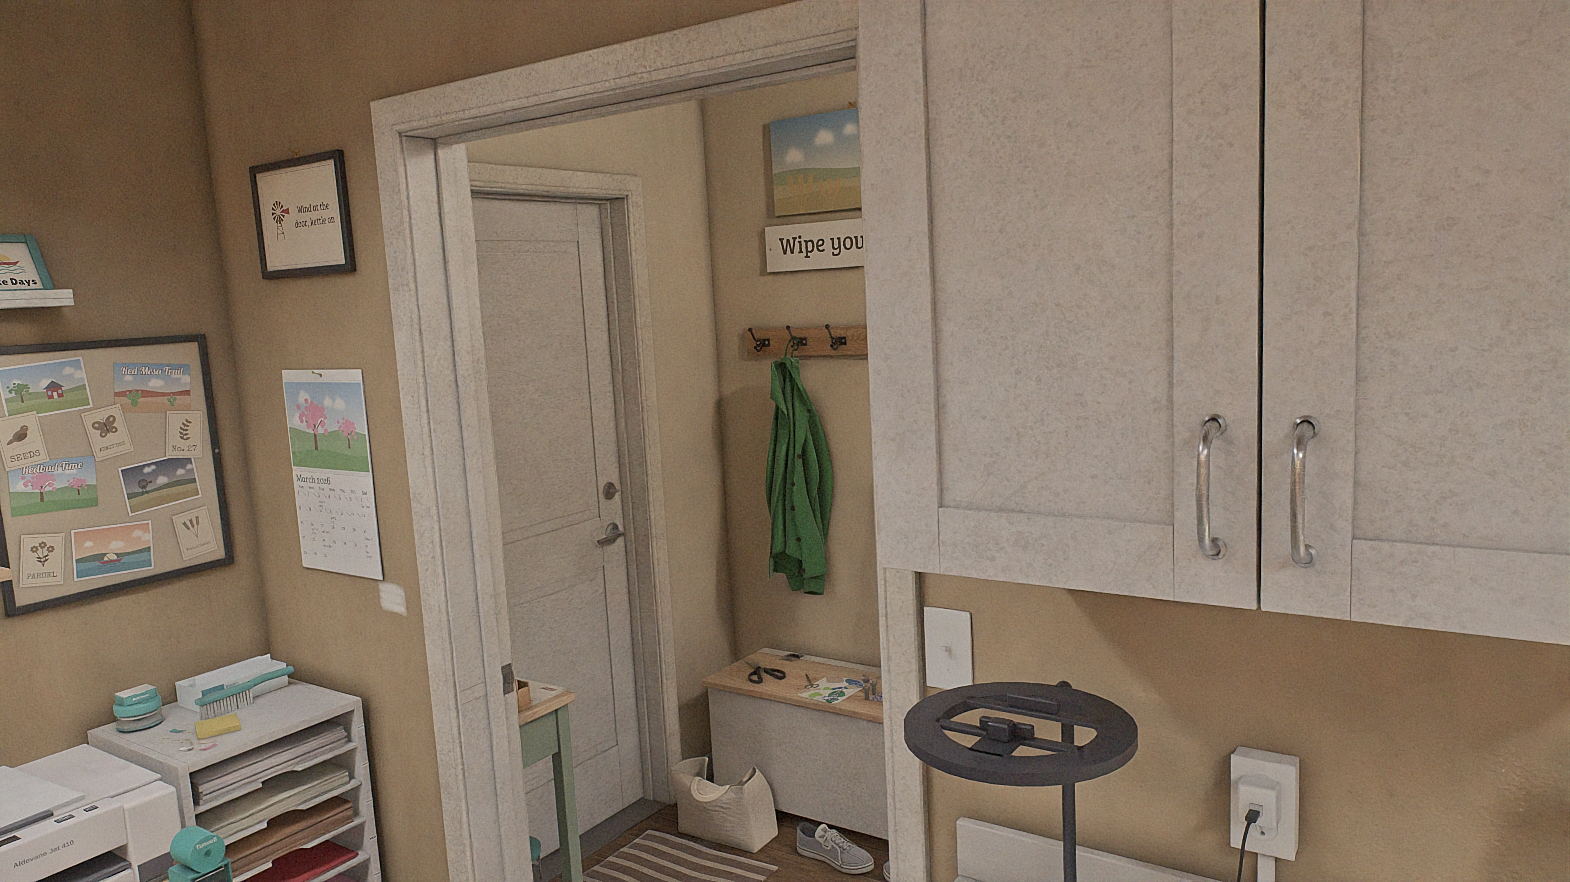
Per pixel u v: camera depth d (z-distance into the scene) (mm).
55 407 2132
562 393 3399
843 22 1442
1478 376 844
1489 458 847
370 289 2116
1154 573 1001
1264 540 943
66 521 2155
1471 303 839
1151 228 966
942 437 1113
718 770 3648
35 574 2110
